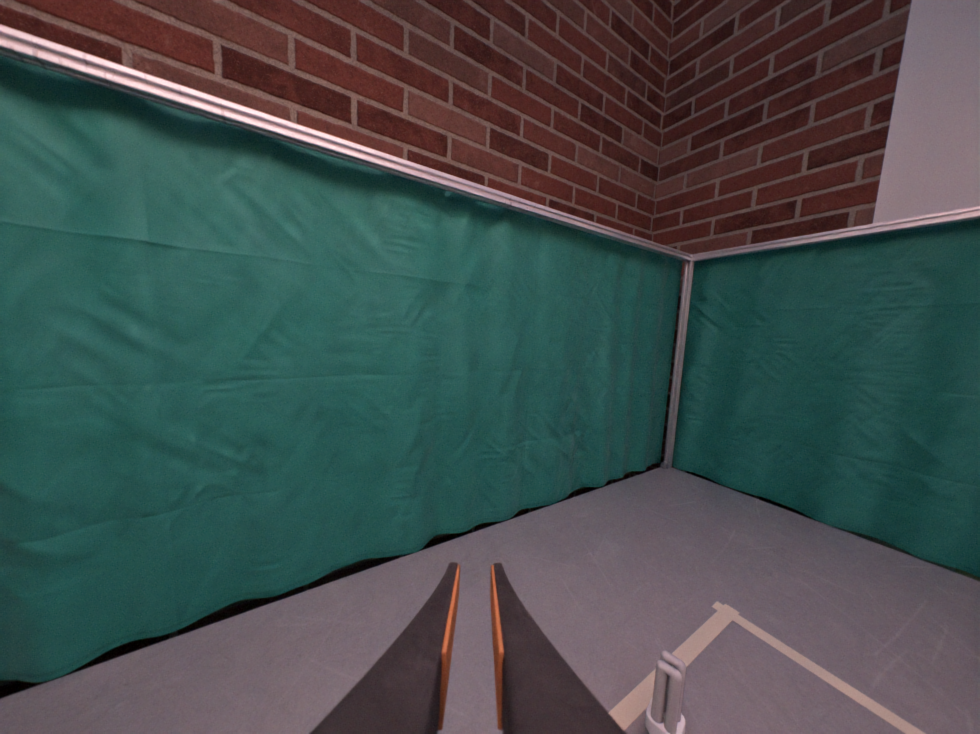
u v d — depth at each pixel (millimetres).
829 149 870
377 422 593
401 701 64
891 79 780
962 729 385
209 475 473
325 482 560
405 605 520
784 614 534
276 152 463
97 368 397
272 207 466
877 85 798
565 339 808
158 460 430
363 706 62
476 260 662
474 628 485
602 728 59
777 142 959
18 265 352
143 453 421
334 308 537
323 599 525
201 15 544
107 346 397
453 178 574
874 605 562
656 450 1150
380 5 684
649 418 1073
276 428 500
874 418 749
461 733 359
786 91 939
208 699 381
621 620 509
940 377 672
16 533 372
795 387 866
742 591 579
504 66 854
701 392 1058
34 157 353
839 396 791
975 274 634
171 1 524
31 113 349
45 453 376
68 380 385
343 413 565
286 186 475
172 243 420
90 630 417
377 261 559
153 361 417
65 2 470
